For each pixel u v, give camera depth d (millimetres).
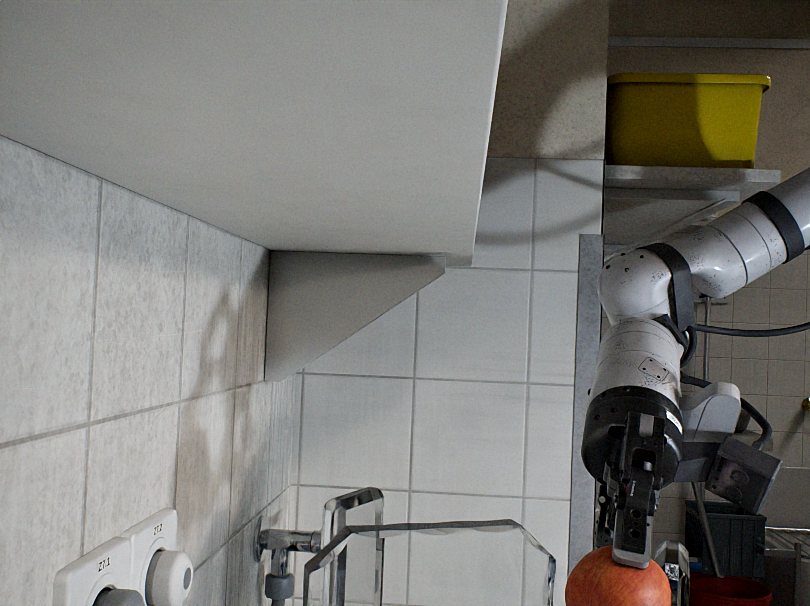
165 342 579
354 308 865
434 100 280
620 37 3313
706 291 753
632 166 1049
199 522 672
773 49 3285
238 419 778
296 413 1039
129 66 256
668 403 595
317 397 1038
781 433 3238
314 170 415
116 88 281
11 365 382
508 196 1027
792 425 3235
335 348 1038
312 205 536
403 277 862
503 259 1026
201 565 681
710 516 2684
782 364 3245
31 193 393
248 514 830
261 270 844
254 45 232
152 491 565
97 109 310
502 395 1021
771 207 727
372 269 865
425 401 1027
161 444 579
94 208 460
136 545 517
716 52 3301
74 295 441
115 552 485
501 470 1018
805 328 753
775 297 3255
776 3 3289
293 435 1038
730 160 1075
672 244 741
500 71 1035
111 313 488
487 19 205
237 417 774
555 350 1017
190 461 643
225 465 741
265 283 863
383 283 864
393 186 452
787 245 725
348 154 373
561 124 1027
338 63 244
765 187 1072
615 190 1117
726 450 570
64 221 427
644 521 486
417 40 222
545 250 1022
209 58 245
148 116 318
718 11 3305
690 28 3312
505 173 1029
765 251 725
